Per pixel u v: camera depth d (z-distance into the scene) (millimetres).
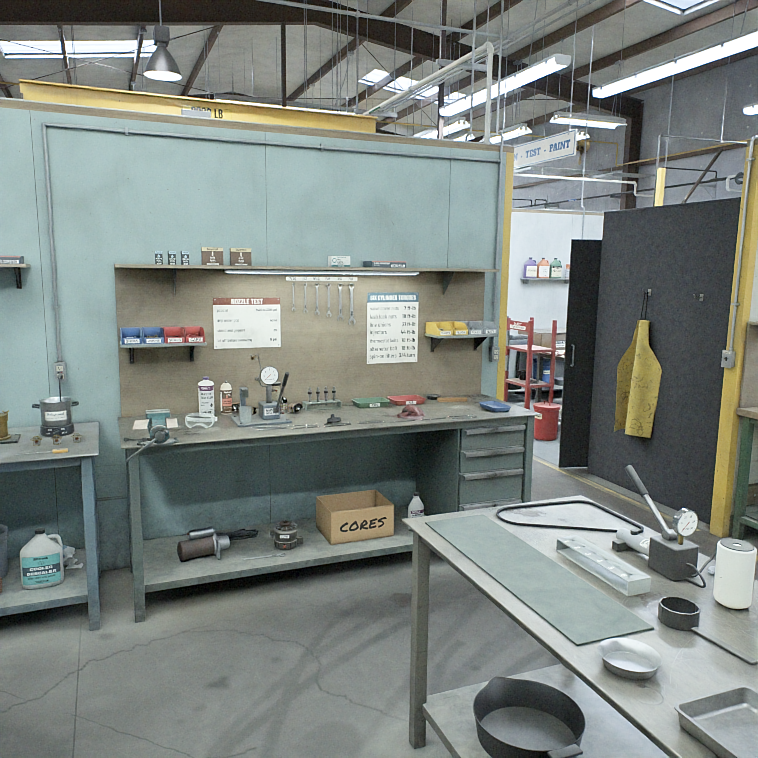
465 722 2482
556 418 7227
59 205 3689
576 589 1978
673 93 11657
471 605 3702
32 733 2679
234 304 4085
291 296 4209
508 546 2273
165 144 3836
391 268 4231
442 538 2347
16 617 3538
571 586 1996
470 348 4731
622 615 1835
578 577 2054
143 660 3162
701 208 4864
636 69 11337
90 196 3737
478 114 14588
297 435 3662
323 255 4266
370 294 4395
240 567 3715
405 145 4356
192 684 2986
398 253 4450
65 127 3633
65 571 3653
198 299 4007
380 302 4428
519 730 2439
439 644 3318
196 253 3984
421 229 4484
